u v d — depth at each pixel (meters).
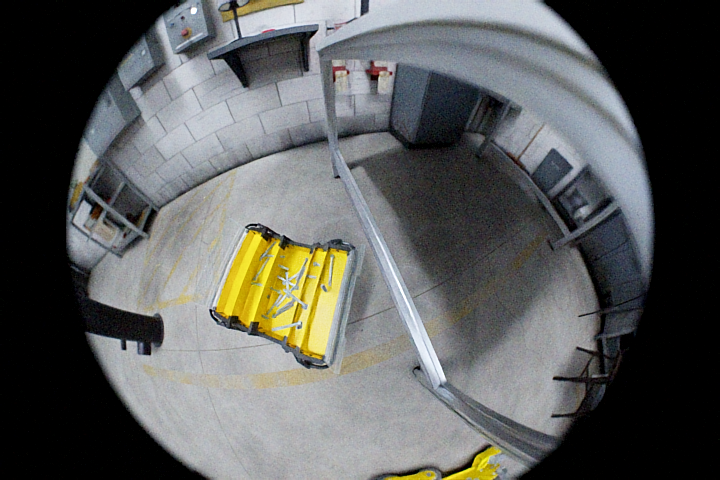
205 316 0.529
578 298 0.501
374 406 0.399
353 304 0.630
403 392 0.429
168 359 0.328
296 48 0.567
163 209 0.910
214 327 0.510
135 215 0.712
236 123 0.835
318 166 1.093
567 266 0.664
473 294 0.638
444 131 1.089
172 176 0.806
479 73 0.058
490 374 0.418
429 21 0.053
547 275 0.650
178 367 0.329
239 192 0.968
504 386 0.362
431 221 0.856
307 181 1.007
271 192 0.958
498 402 0.320
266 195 0.944
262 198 0.931
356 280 0.684
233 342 0.492
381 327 0.580
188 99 0.474
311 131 1.182
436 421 0.333
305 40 0.452
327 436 0.308
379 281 0.683
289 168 1.089
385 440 0.299
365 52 0.159
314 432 0.315
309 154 1.183
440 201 0.940
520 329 0.508
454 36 0.052
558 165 0.761
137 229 0.590
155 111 0.346
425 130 1.041
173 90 0.347
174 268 0.632
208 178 1.059
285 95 0.836
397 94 1.023
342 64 0.698
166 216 0.861
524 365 0.394
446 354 0.504
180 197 0.982
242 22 0.264
